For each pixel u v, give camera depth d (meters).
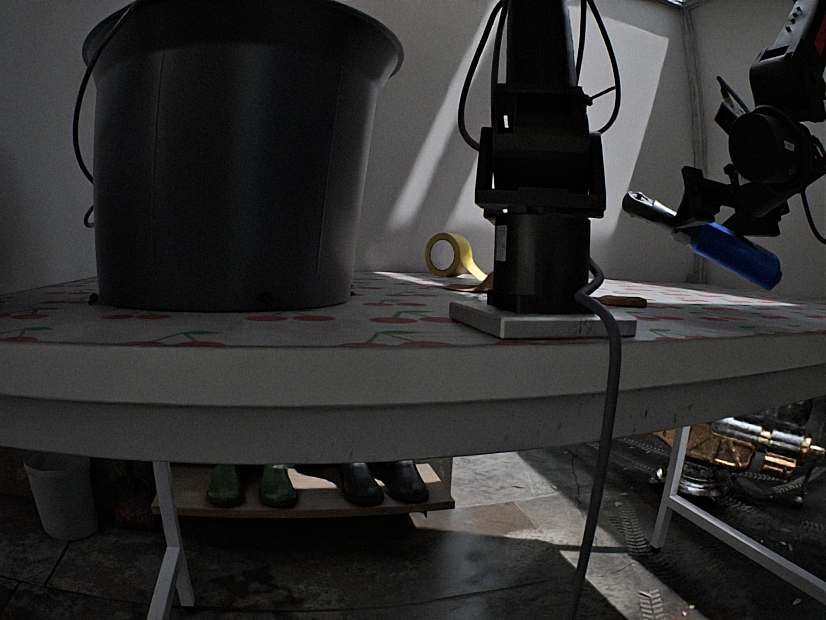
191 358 0.228
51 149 0.516
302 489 1.527
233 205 0.339
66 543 1.247
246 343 0.242
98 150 0.349
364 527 1.672
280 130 0.344
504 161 0.320
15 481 1.434
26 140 0.441
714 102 1.253
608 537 1.571
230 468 1.452
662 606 1.136
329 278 0.407
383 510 1.450
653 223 0.560
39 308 0.330
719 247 0.520
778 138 0.330
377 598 1.263
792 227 1.021
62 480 1.253
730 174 0.458
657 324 0.368
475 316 0.314
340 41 0.354
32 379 0.207
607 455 0.252
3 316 0.278
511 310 0.307
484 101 1.173
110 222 0.345
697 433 1.826
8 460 1.422
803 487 1.523
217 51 0.312
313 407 0.255
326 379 0.245
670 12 1.283
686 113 1.324
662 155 1.312
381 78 0.430
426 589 1.316
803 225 0.983
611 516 1.723
